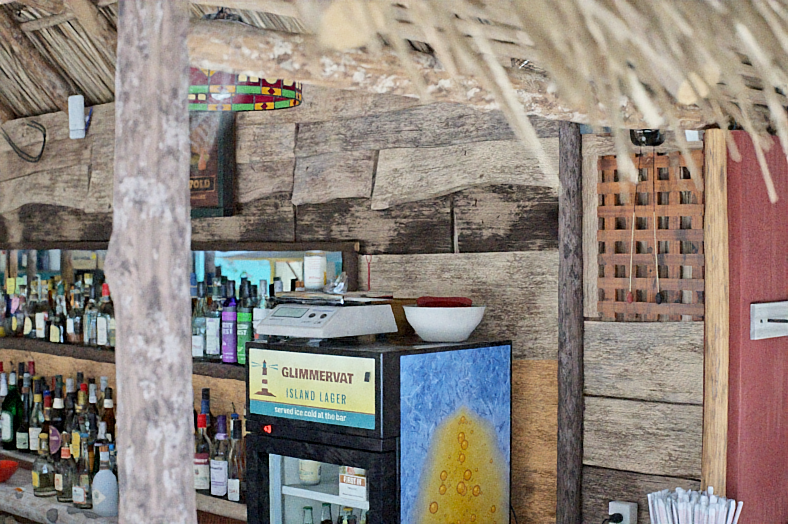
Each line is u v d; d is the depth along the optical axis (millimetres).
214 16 3129
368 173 4413
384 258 4370
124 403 1716
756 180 2803
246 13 4838
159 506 1712
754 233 2794
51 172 5957
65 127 5842
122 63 1718
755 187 2799
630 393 3642
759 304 2778
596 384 3724
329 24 977
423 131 4237
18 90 6329
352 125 4483
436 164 4195
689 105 2715
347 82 2006
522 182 3934
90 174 5737
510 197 3993
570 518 3722
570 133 3738
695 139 2883
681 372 3518
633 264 3630
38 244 5943
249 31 1854
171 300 1722
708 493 2703
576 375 3728
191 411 1762
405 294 4282
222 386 4984
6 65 6151
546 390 3863
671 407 3538
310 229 4658
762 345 2821
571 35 1086
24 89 6257
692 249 3503
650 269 3602
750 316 2776
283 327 3666
